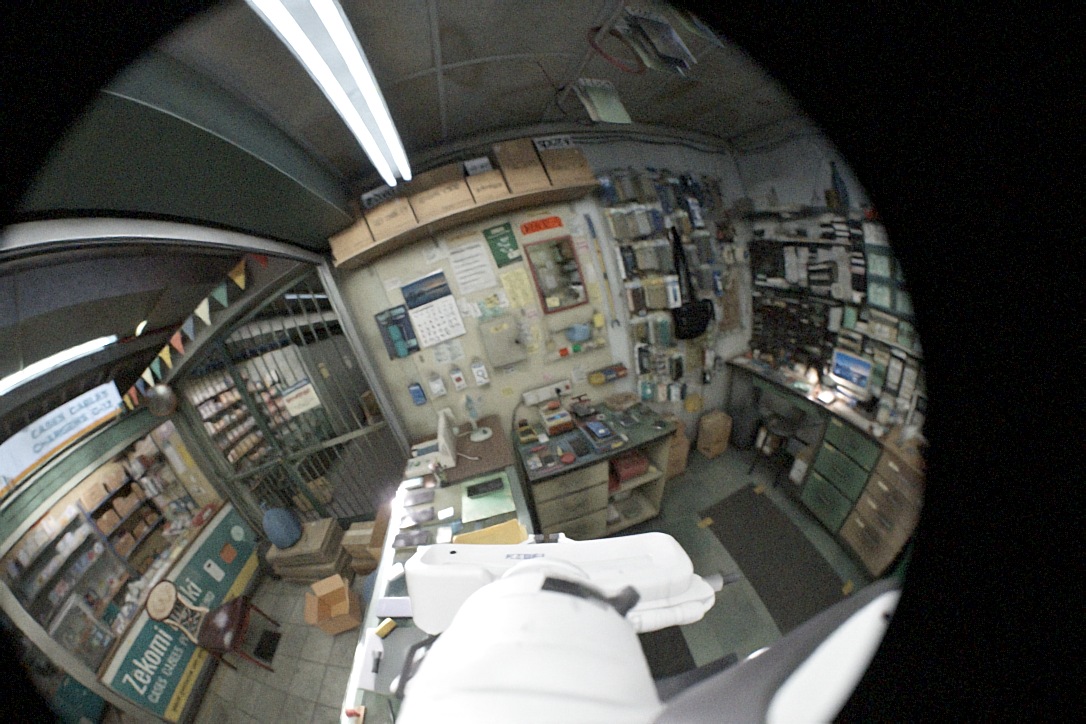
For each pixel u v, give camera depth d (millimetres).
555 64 325
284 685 1106
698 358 1328
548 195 922
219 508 2049
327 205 723
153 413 1538
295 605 1810
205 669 1102
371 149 504
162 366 1551
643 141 697
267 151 351
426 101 552
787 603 406
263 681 1127
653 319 1192
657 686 290
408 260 1250
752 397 1399
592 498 1291
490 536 820
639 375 1435
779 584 514
